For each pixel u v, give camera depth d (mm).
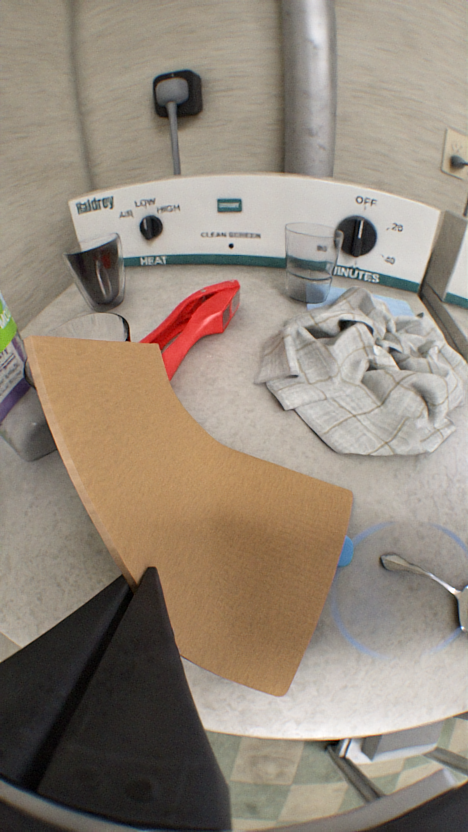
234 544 159
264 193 353
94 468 88
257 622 126
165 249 460
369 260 396
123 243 458
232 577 143
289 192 343
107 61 243
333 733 85
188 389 269
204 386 271
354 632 131
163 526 131
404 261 376
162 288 419
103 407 109
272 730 93
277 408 250
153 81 286
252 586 141
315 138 334
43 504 193
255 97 333
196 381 276
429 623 123
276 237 408
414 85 202
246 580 144
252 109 359
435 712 76
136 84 310
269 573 148
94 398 103
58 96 268
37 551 167
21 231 387
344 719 91
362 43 158
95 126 396
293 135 344
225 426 239
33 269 456
